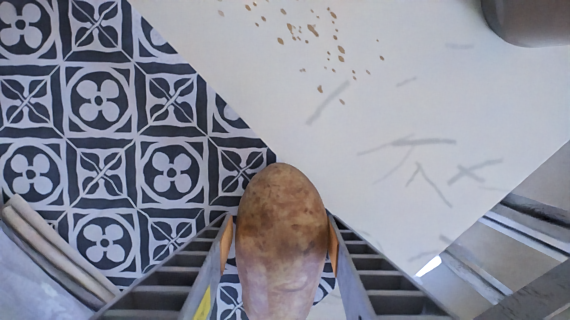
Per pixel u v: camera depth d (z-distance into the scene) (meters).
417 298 0.100
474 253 0.987
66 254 0.198
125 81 0.189
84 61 0.187
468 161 0.198
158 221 0.200
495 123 0.195
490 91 0.192
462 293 1.002
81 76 0.188
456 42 0.189
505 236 0.981
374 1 0.185
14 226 0.189
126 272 0.204
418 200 0.201
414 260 0.206
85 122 0.192
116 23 0.185
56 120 0.191
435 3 0.186
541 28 0.152
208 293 0.116
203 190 0.198
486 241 0.982
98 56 0.187
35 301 0.195
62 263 0.192
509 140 0.196
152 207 0.199
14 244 0.184
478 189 0.200
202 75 0.190
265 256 0.146
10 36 0.184
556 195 0.966
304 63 0.189
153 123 0.192
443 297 1.003
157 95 0.190
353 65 0.190
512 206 0.372
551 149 0.197
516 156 0.198
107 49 0.186
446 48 0.189
